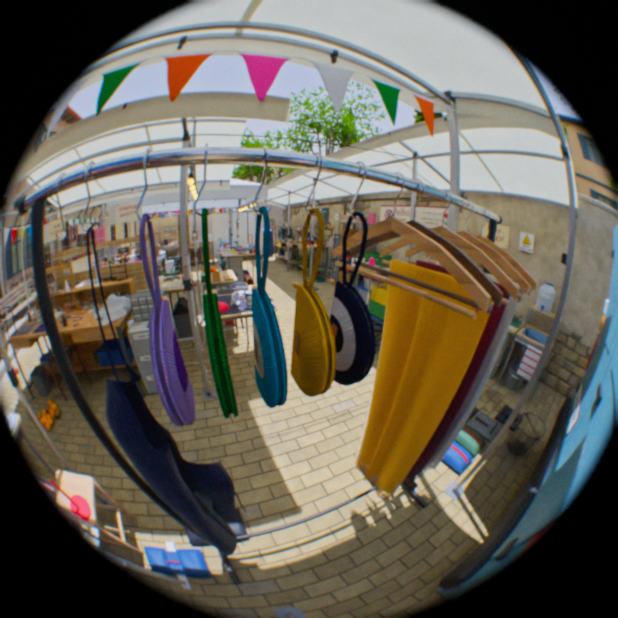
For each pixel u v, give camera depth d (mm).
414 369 583
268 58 413
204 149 231
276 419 1644
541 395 1574
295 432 1533
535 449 999
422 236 348
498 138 1137
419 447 569
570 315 1421
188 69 337
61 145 394
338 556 670
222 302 1848
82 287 1562
